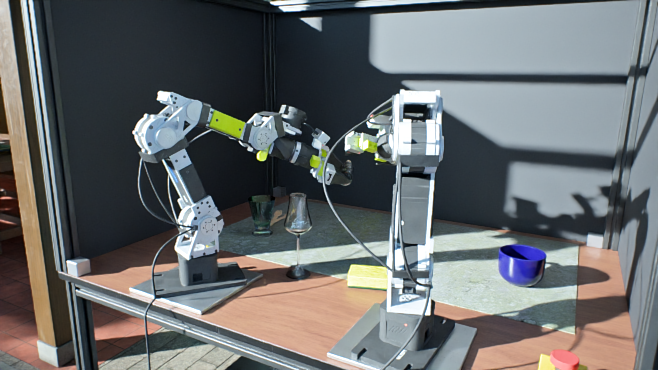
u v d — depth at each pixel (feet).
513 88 4.764
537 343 2.919
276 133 3.750
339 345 2.820
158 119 3.141
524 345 2.896
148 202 4.651
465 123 5.062
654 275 1.860
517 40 4.660
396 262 2.700
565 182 4.704
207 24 5.074
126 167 4.374
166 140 3.169
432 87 5.156
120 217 4.381
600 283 3.782
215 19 5.173
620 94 4.336
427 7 5.014
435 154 2.415
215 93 5.312
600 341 2.949
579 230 4.729
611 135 4.434
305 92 5.941
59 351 7.197
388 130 3.787
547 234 4.883
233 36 5.466
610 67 4.332
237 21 5.496
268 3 5.764
